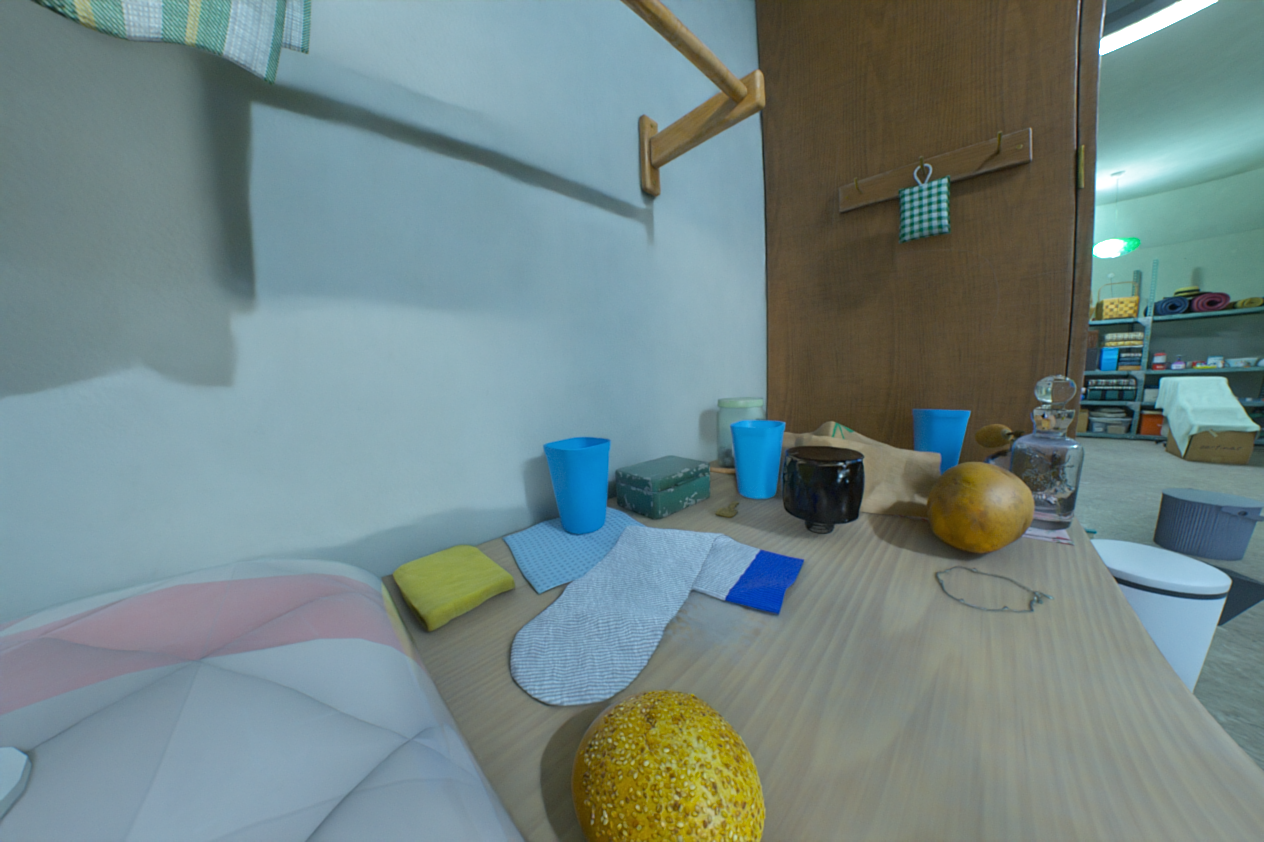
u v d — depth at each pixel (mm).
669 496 413
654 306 534
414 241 306
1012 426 512
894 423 637
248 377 235
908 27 516
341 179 262
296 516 260
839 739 143
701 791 103
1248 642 864
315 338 262
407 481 318
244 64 109
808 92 650
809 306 721
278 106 227
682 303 580
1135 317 3153
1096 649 164
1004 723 136
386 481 306
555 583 282
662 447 571
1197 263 3105
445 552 310
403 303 305
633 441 524
